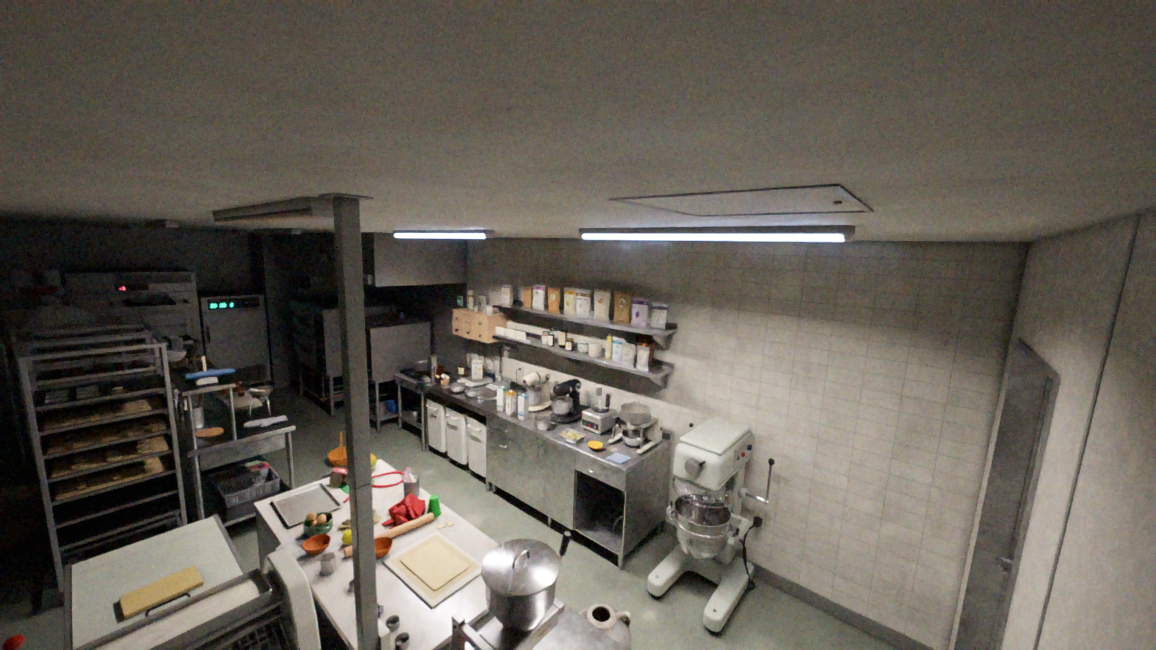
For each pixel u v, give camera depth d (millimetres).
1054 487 1190
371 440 5222
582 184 796
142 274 5661
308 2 224
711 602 2782
